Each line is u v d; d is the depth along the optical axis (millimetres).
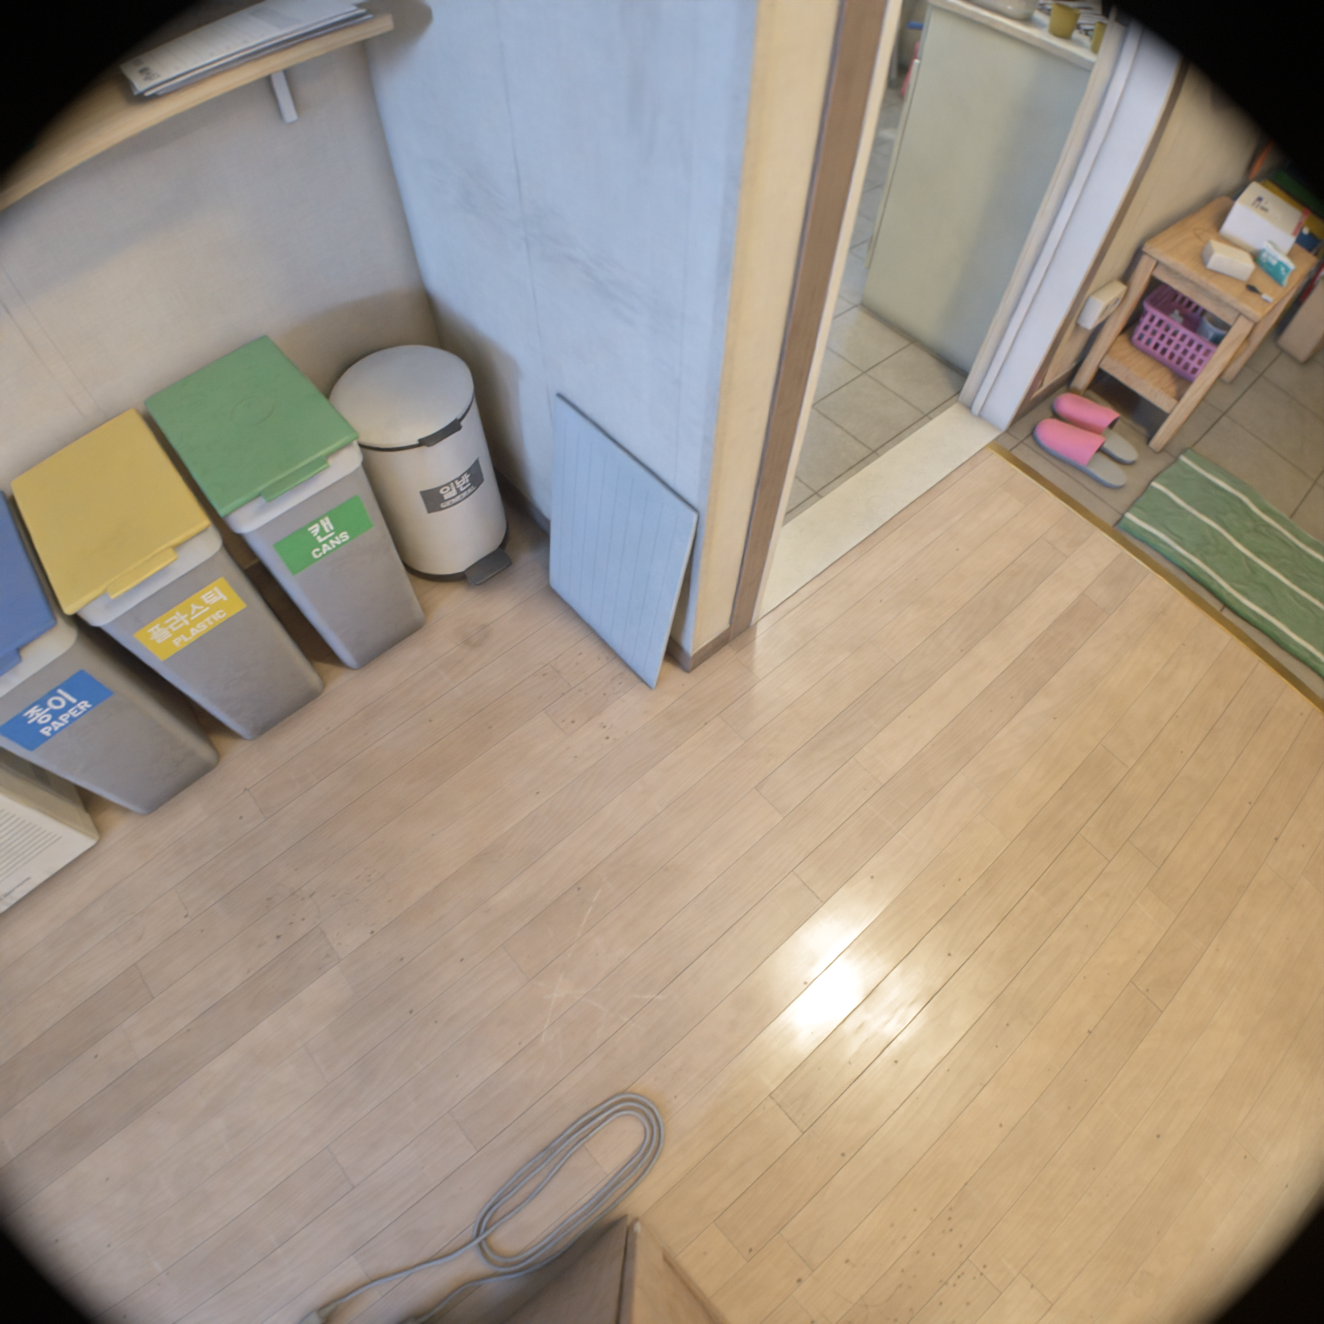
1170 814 1279
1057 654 1432
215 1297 927
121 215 858
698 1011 1133
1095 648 1439
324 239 1086
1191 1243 957
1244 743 1344
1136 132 1073
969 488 1628
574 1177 1025
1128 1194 999
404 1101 1069
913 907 1207
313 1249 969
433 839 1256
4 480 989
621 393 986
